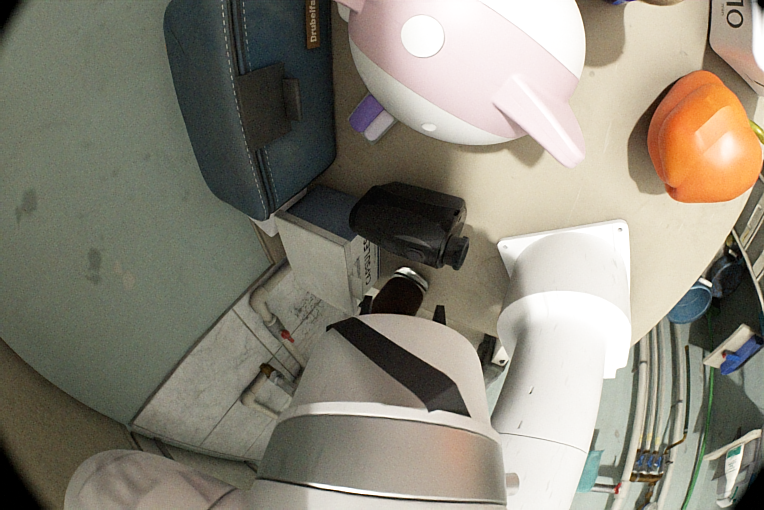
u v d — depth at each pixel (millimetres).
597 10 94
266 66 161
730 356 337
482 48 71
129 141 208
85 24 83
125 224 233
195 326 368
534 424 121
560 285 170
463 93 87
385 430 52
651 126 104
